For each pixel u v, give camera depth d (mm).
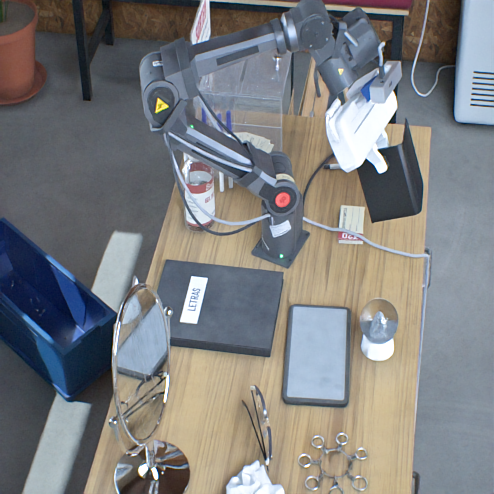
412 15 4122
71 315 3309
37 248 3304
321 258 2084
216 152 1942
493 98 3843
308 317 1969
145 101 1849
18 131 3988
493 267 3443
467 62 3788
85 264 3504
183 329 1945
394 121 3925
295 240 2088
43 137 3960
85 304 3215
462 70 3809
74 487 2923
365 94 1901
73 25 4393
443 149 3849
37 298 3395
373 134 1915
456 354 3203
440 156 3823
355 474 1746
